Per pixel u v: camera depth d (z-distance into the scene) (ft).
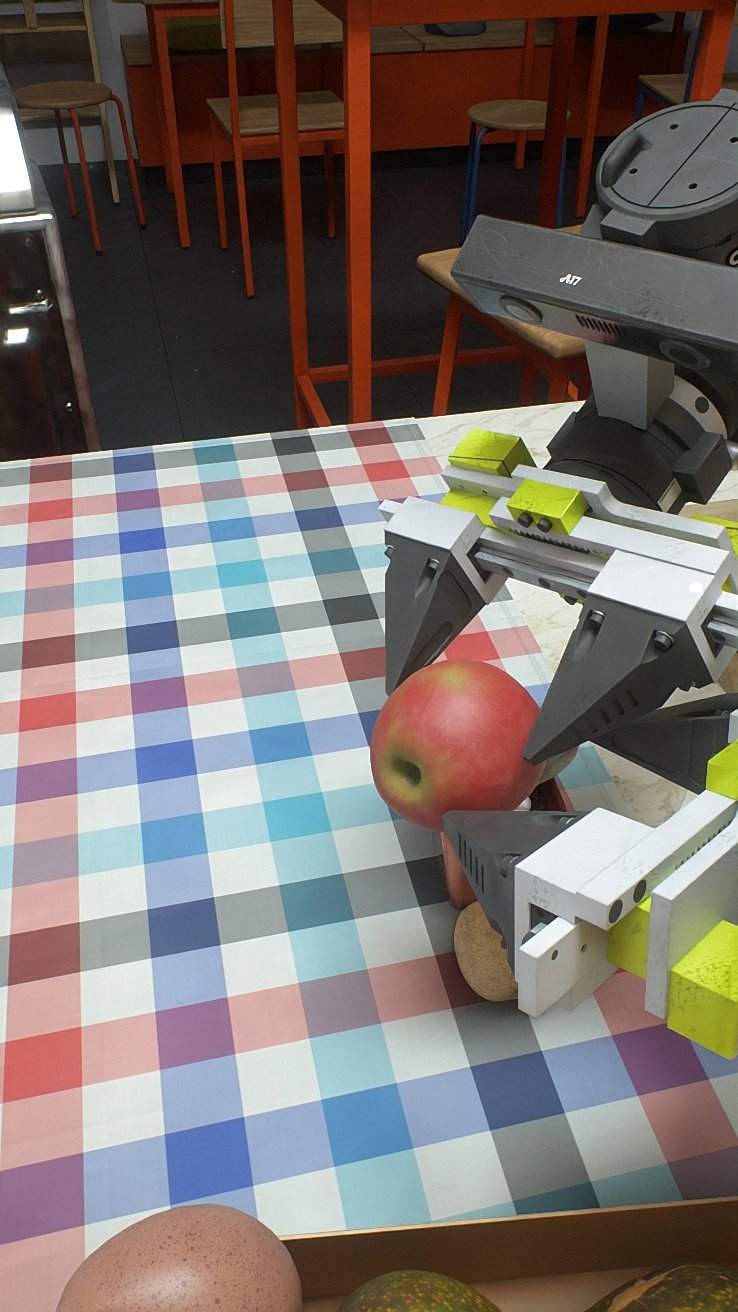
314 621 2.403
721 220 1.174
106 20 13.122
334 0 4.431
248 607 2.443
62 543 2.646
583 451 1.366
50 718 2.156
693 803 1.041
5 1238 1.392
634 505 1.337
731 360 1.127
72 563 2.579
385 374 7.160
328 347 9.551
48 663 2.289
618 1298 1.162
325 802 1.981
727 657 1.255
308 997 1.666
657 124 1.254
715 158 1.193
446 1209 1.420
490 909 1.061
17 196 3.445
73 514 2.749
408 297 10.462
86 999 1.663
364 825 1.938
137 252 11.436
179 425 8.408
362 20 4.269
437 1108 1.527
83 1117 1.517
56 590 2.494
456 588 1.463
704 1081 1.559
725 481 2.885
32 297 3.747
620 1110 1.525
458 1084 1.555
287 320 10.021
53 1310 1.326
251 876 1.848
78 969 1.704
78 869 1.860
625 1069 1.574
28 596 2.475
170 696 2.208
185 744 2.099
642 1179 1.451
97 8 13.019
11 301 3.731
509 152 14.050
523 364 7.451
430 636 1.452
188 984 1.683
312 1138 1.494
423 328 9.879
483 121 10.012
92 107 12.159
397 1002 1.659
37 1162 1.468
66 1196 1.433
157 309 10.223
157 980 1.689
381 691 2.220
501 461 1.458
